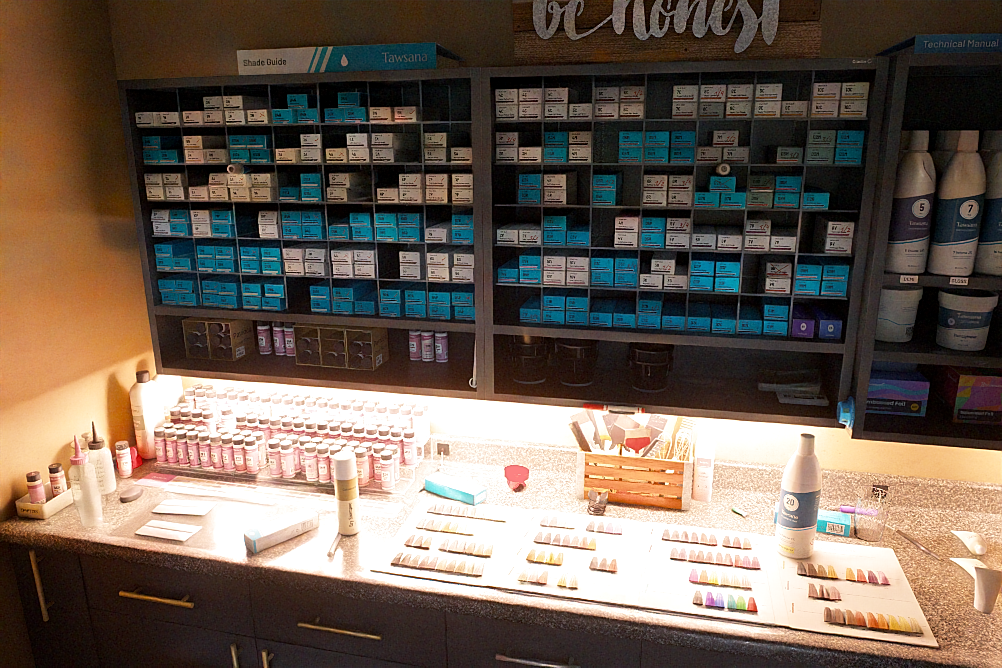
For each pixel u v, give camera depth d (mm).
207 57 1957
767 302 1599
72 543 1677
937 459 1774
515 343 1770
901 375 1595
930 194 1376
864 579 1488
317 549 1636
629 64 1477
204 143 1790
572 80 1665
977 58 1284
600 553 1603
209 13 1924
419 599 1481
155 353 1943
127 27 1990
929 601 1430
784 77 1599
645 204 1575
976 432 1484
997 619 1373
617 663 1444
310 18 1863
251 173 1778
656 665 1424
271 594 1610
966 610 1401
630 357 1753
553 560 1568
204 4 1921
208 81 1705
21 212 1765
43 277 1838
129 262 2127
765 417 1597
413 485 1932
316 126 1924
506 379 1833
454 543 1631
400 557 1583
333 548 1617
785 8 1400
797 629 1355
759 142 1678
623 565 1558
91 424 2019
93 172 1976
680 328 1628
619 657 1439
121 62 2022
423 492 1894
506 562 1574
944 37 1297
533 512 1780
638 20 1456
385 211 1750
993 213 1374
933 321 1679
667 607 1417
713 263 1577
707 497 1824
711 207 1534
